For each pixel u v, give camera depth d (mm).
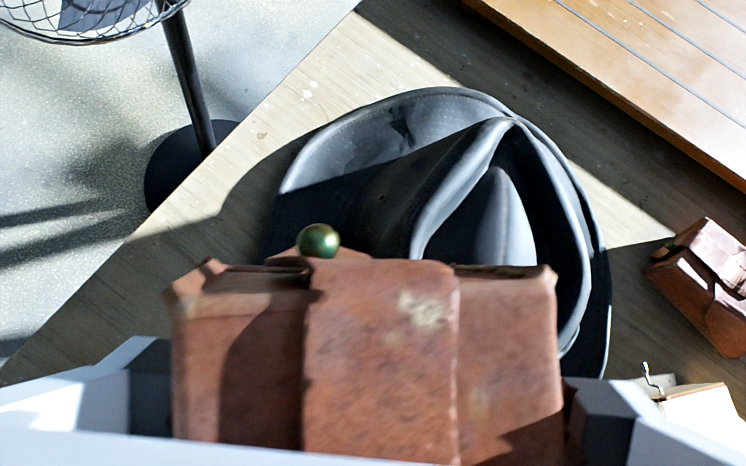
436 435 86
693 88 551
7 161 1176
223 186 470
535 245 366
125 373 91
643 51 556
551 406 93
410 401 86
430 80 544
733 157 530
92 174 1199
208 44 1358
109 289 425
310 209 461
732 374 495
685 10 586
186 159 1215
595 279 494
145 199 1201
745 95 560
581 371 459
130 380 92
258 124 495
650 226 532
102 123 1242
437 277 90
